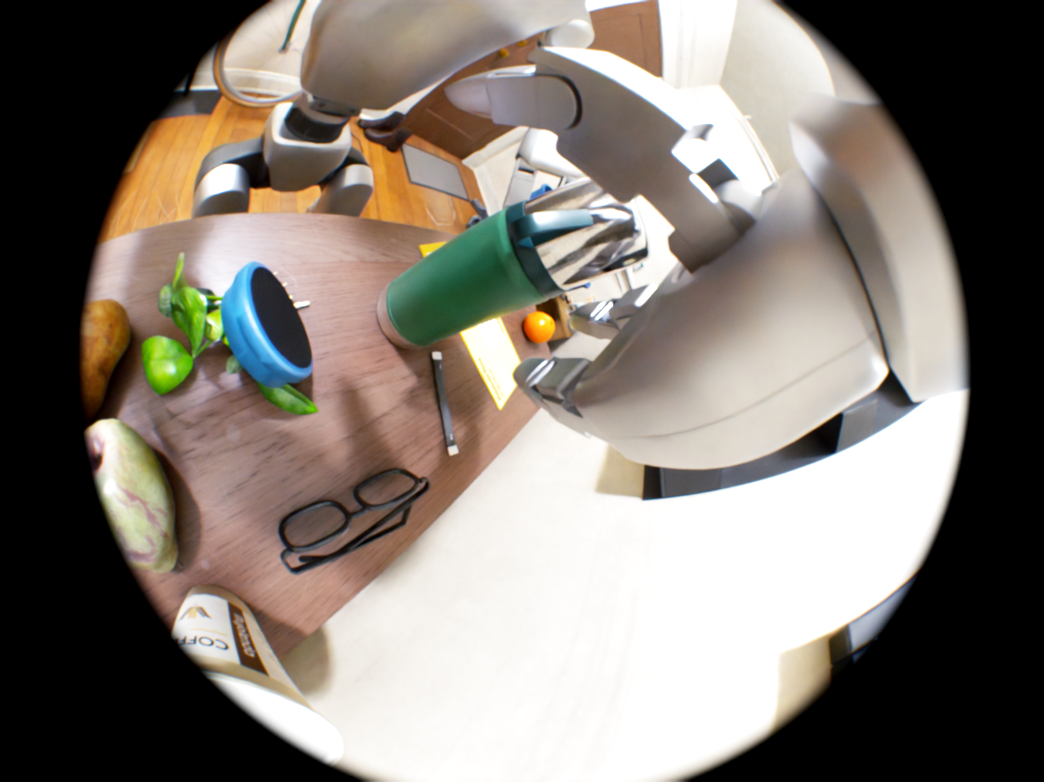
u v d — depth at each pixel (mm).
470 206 1901
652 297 73
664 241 1660
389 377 211
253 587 51
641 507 206
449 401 272
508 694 61
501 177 2034
